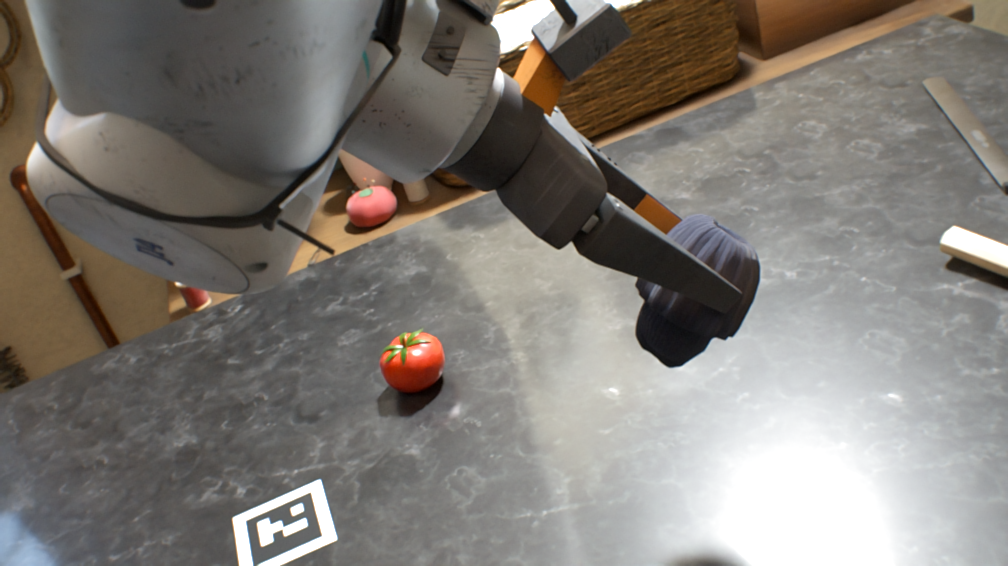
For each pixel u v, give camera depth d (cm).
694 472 71.3
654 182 109.4
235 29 22.6
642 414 78.1
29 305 153.4
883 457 67.4
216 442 91.1
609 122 135.9
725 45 136.6
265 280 35.2
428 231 114.6
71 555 83.0
